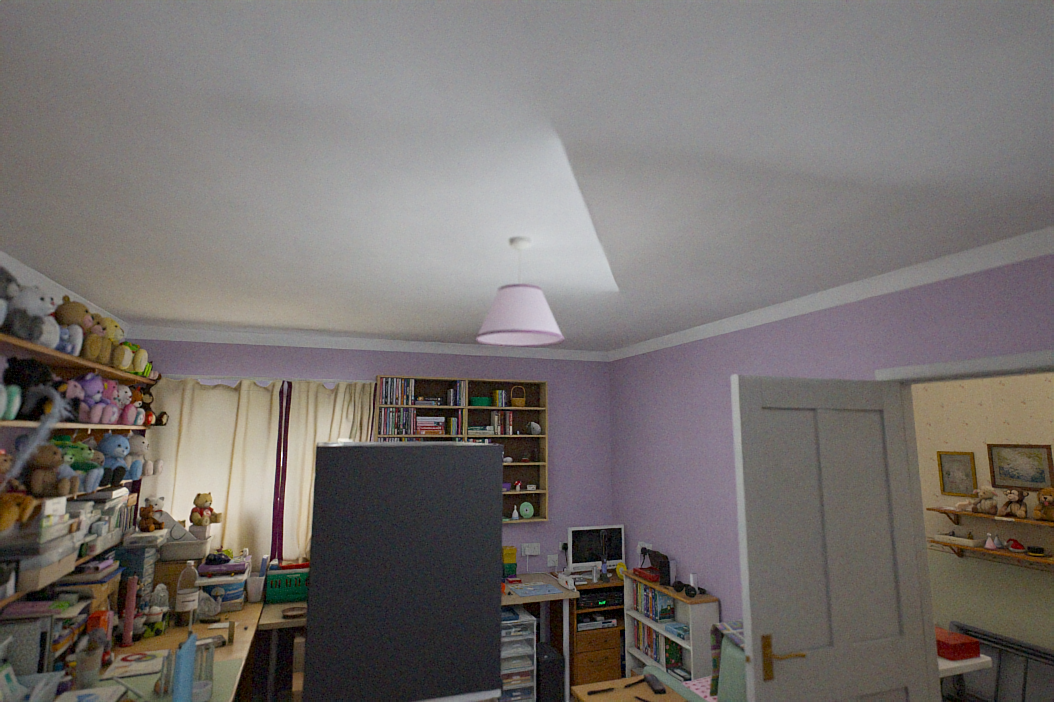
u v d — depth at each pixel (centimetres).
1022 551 359.4
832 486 220.3
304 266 236.8
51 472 229.7
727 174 151.9
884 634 220.7
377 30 97.8
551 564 443.4
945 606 409.6
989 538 371.2
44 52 103.6
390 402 406.2
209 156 142.6
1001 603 376.5
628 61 105.8
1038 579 358.0
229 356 388.3
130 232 196.9
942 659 266.1
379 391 404.5
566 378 470.4
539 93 115.9
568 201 169.8
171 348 377.3
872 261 228.4
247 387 377.1
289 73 109.6
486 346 447.8
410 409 410.2
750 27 96.9
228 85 113.4
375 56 104.6
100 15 94.4
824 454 221.2
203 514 347.9
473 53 103.7
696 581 349.9
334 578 202.2
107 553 294.7
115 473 272.3
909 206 173.0
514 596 370.3
